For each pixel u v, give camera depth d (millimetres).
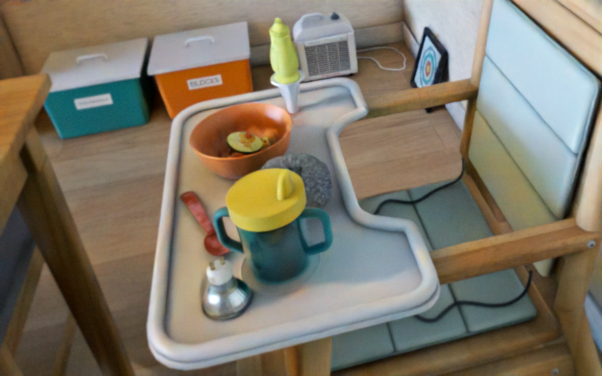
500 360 761
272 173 630
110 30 2482
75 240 1126
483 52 933
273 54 859
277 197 595
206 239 683
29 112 929
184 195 757
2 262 1077
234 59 2274
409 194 997
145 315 1544
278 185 588
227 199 600
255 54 2664
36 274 1155
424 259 628
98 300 1192
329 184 710
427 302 594
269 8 2595
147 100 2359
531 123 771
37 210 1051
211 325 590
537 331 770
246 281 635
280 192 589
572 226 681
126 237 1799
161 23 2518
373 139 2140
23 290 1090
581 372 766
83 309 1174
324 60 2491
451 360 746
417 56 2396
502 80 849
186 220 724
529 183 788
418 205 966
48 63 2337
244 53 2285
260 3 2576
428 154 2040
